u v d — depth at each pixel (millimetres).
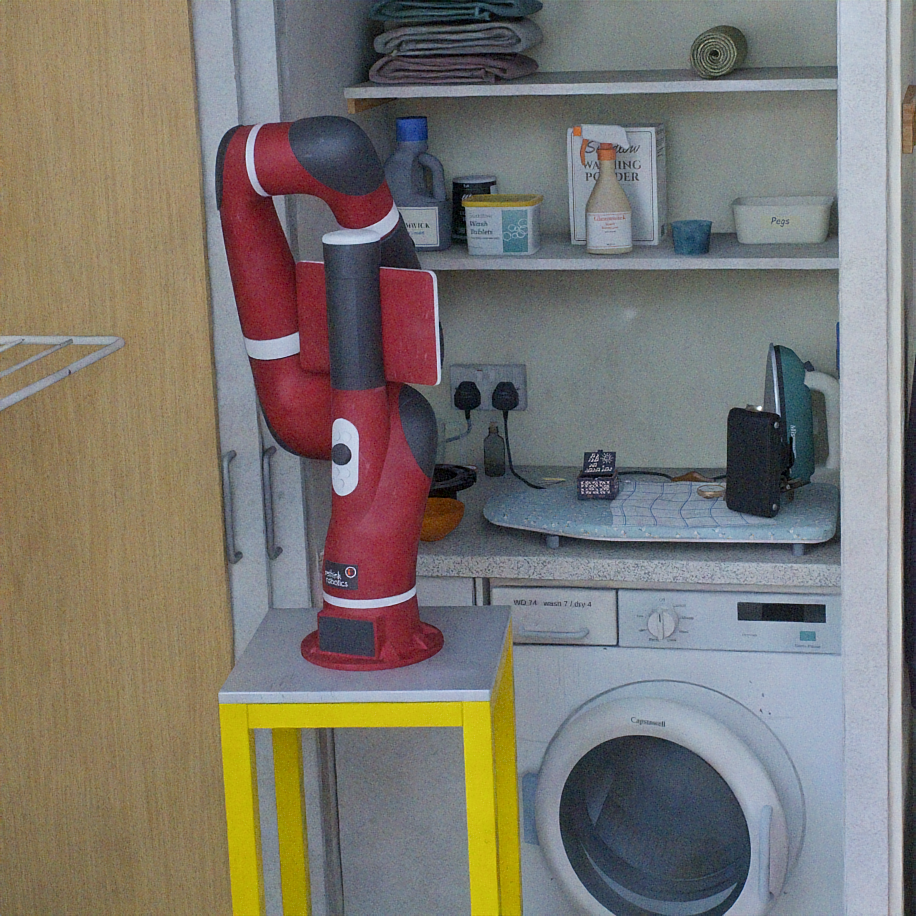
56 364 3425
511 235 3701
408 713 2922
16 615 3528
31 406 3448
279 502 3463
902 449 3236
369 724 2929
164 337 3380
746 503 3445
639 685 3537
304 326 3084
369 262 2959
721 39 3570
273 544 3434
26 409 3451
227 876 3550
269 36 3311
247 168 2994
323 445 3112
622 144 3660
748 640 3472
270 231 3072
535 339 4006
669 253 3675
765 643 3468
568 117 3910
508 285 3995
